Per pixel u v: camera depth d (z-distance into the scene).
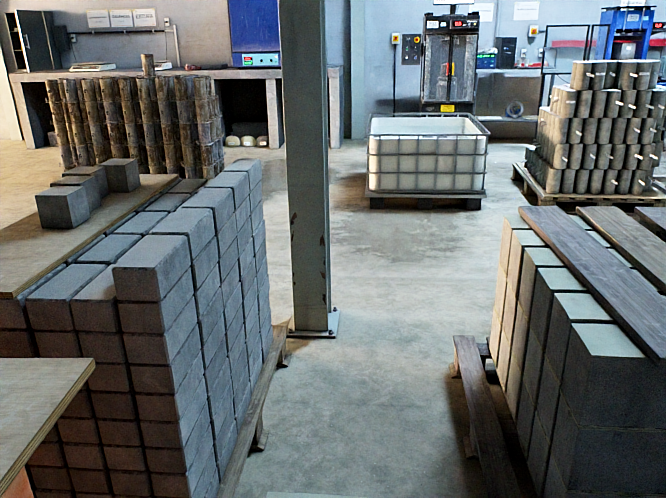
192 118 5.164
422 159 4.380
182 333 1.287
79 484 1.379
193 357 1.363
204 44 7.253
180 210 1.485
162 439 1.298
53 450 1.344
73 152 5.459
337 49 7.126
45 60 7.157
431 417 2.095
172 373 1.224
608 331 1.266
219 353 1.593
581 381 1.235
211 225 1.492
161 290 1.154
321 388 2.279
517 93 7.132
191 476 1.365
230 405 1.715
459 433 2.009
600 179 4.241
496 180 5.332
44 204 1.536
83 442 1.325
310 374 2.374
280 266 3.473
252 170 1.954
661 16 6.640
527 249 1.743
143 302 1.158
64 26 7.279
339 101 6.718
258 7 6.337
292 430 2.042
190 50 7.298
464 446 1.943
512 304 1.907
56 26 7.228
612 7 5.678
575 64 4.072
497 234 3.938
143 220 1.664
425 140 4.321
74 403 1.279
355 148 6.903
